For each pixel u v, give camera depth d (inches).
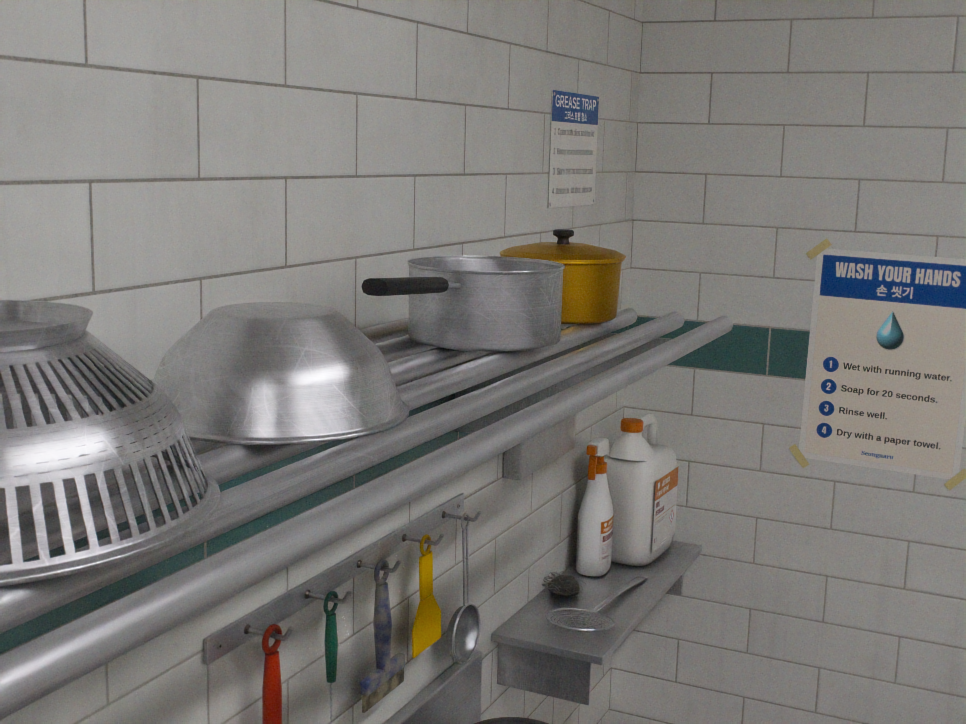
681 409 96.46
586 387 43.42
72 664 20.15
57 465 23.56
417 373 48.15
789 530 94.08
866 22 85.91
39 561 22.97
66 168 39.62
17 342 24.70
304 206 52.74
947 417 87.56
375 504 29.37
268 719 51.11
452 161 65.52
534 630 77.84
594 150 85.77
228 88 47.02
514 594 80.42
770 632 96.04
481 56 67.52
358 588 60.66
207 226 46.69
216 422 33.83
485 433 35.72
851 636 93.21
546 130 77.40
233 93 47.34
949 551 89.00
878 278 88.20
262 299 50.54
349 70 54.99
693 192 93.32
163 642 46.76
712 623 98.09
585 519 87.20
